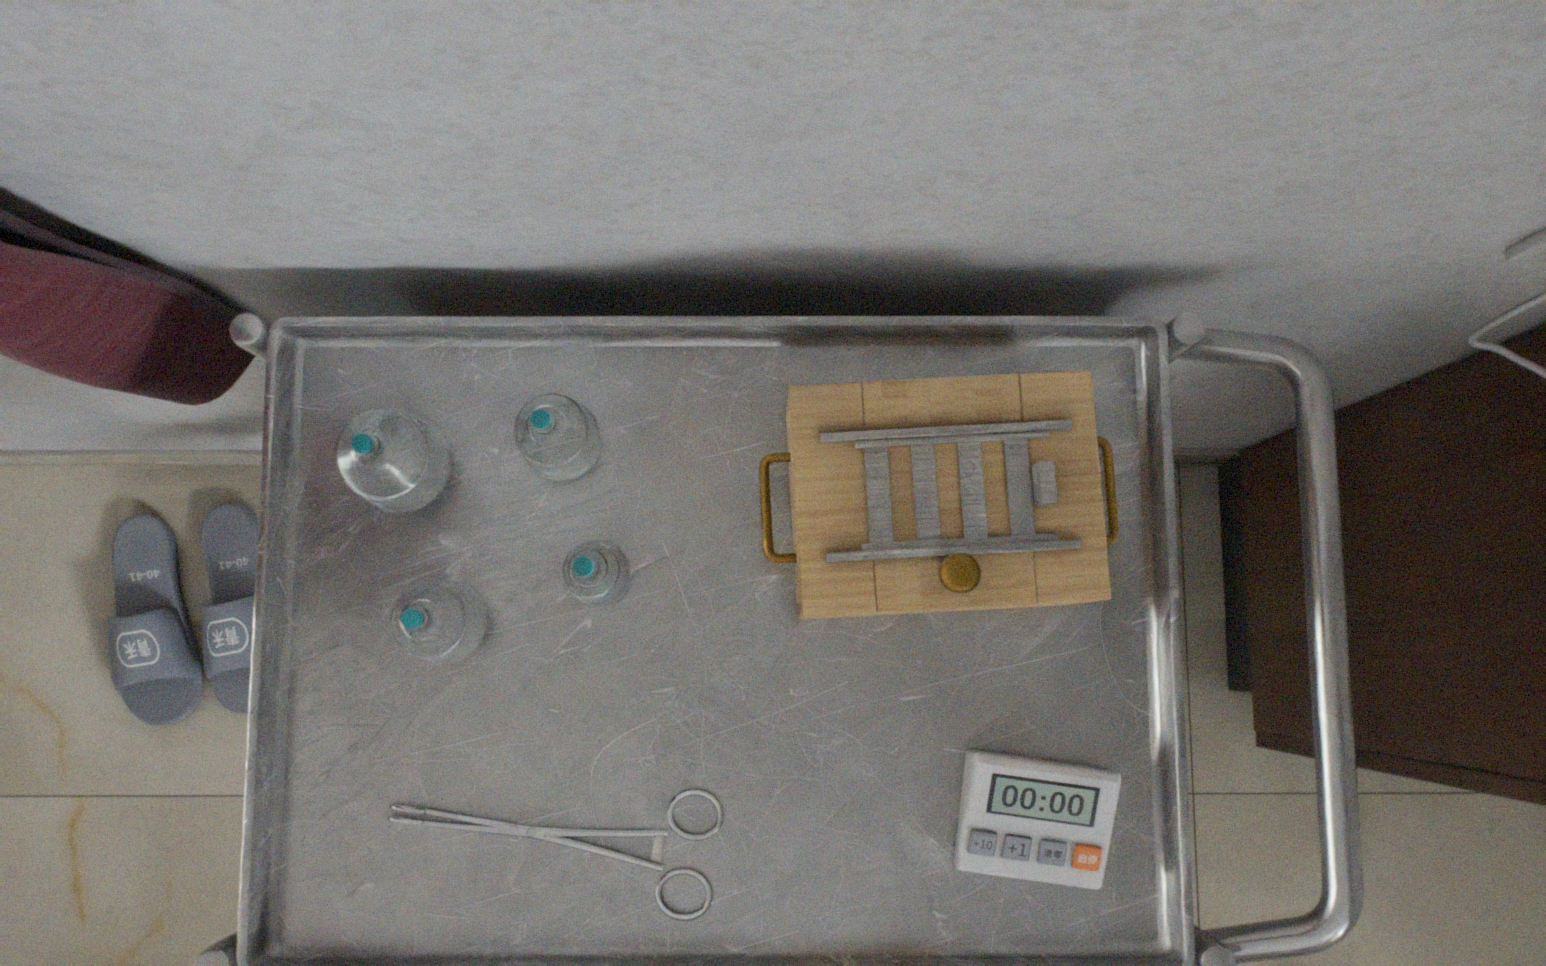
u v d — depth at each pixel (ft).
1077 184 2.142
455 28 1.597
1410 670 3.700
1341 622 2.392
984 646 2.547
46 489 5.255
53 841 5.071
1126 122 1.888
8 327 2.198
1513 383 3.191
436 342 2.621
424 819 2.499
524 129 1.910
